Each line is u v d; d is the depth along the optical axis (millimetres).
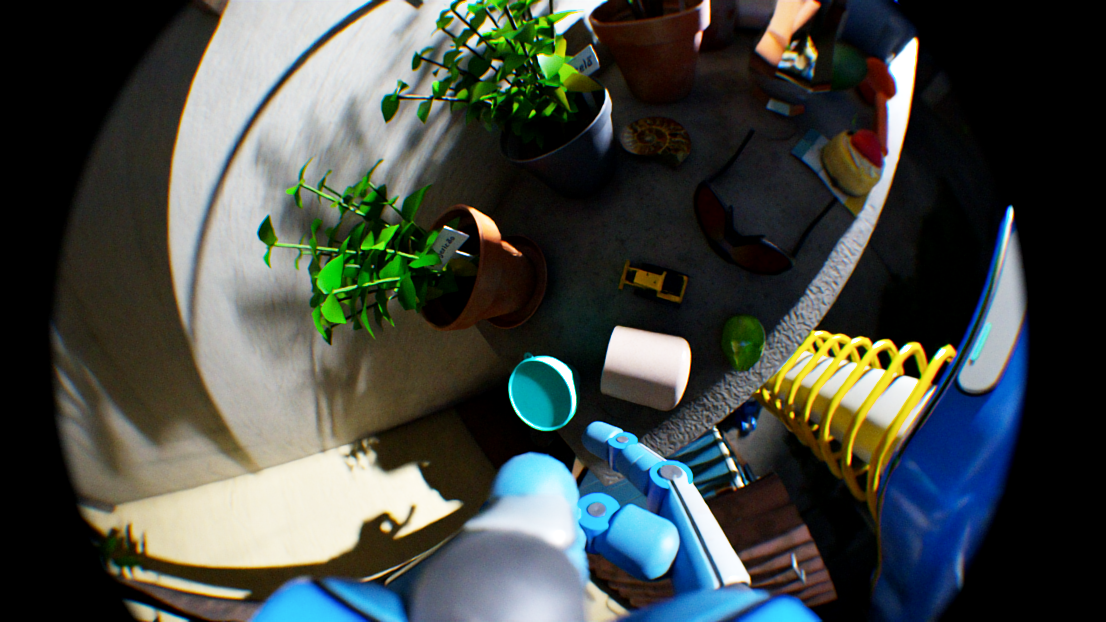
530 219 297
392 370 472
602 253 241
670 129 151
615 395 185
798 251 100
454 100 81
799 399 231
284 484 265
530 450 1072
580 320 268
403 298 129
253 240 89
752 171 116
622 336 179
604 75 178
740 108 91
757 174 114
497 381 1177
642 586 398
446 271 179
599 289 249
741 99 84
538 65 72
